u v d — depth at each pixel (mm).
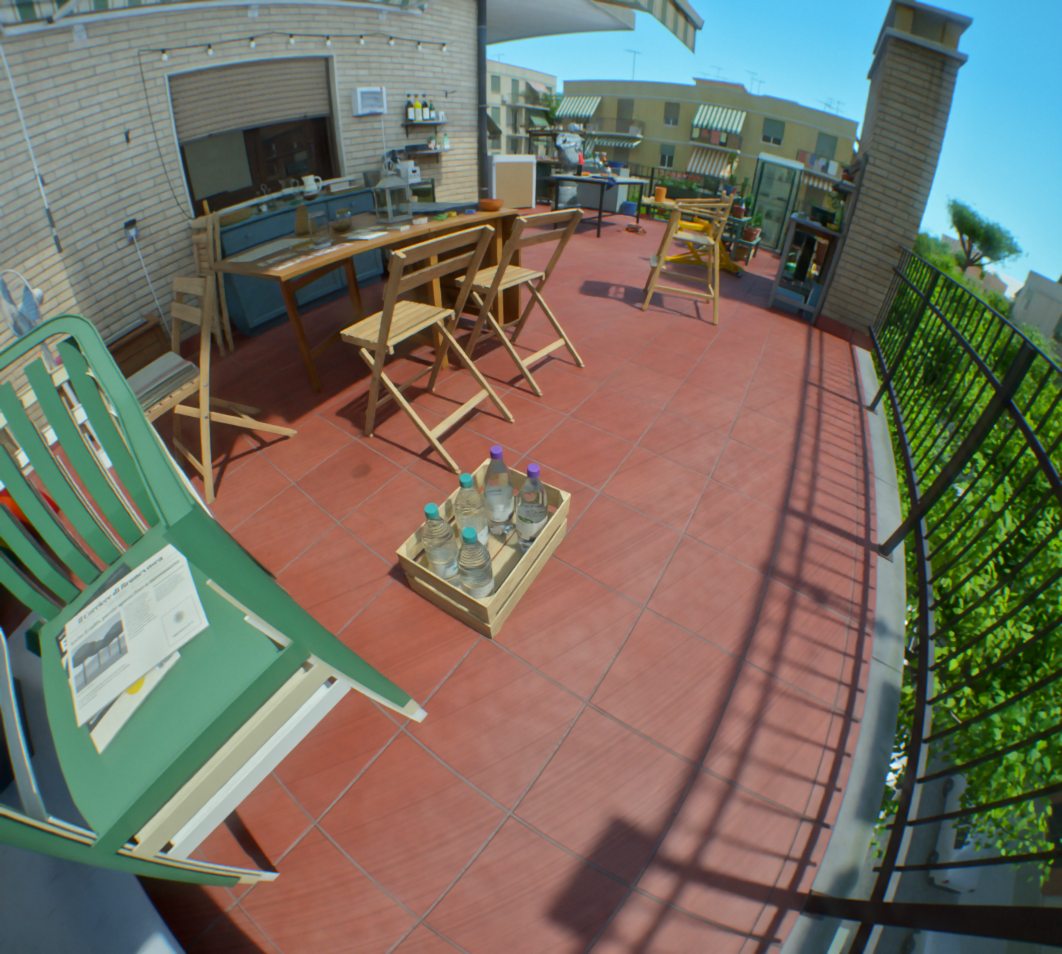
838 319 2671
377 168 2846
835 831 616
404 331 1313
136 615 424
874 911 325
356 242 1290
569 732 867
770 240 5122
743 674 951
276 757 494
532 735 862
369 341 1278
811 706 865
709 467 1529
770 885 557
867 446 1685
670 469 1515
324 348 1847
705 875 604
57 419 380
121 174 1259
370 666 616
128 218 1471
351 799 724
